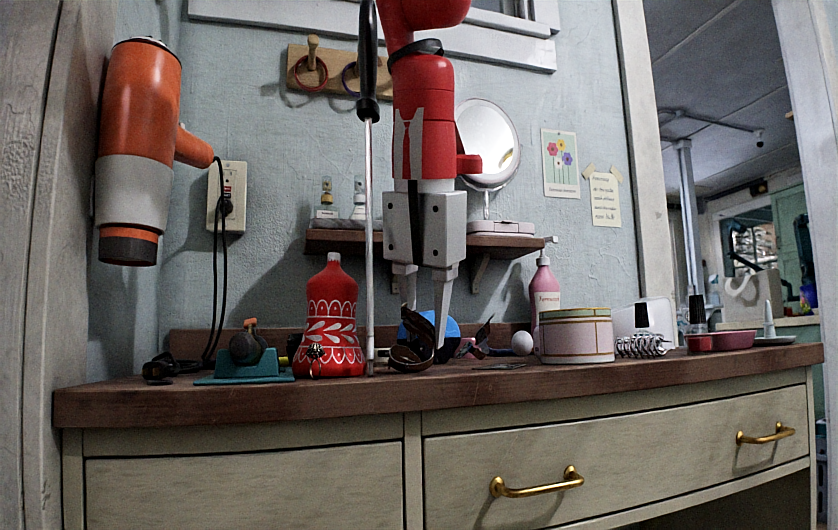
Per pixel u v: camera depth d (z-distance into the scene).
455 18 0.468
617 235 1.148
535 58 1.119
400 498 0.473
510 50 1.099
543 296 0.969
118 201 0.444
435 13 0.460
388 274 0.951
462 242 0.519
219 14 0.894
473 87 1.072
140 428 0.407
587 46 1.198
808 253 2.268
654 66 2.955
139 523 0.395
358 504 0.459
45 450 0.355
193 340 0.808
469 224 0.897
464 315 0.992
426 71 0.464
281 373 0.532
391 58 0.474
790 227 4.346
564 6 1.192
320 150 0.940
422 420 0.491
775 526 0.729
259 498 0.431
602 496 0.547
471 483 0.498
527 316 1.039
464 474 0.497
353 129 0.968
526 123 1.105
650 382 0.566
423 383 0.476
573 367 0.536
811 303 1.926
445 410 0.500
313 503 0.446
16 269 0.355
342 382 0.452
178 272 0.828
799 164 4.543
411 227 0.498
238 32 0.917
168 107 0.485
